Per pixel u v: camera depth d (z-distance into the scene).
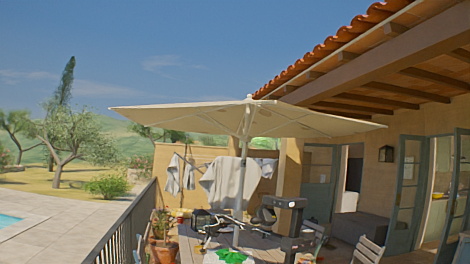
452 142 4.434
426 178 3.299
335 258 3.164
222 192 3.714
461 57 1.611
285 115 2.444
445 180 4.263
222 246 2.020
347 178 6.602
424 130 3.454
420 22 1.396
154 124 2.637
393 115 4.172
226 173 3.768
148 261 2.820
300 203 1.204
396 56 1.522
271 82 3.515
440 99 2.962
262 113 2.491
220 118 2.632
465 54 1.604
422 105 3.533
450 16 1.047
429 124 3.368
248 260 1.700
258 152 6.677
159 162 6.225
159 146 6.281
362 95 3.405
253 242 2.174
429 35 1.225
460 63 1.894
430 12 1.248
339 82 2.207
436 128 3.227
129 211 2.139
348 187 6.477
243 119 2.716
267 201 1.287
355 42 1.875
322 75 2.657
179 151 6.347
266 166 4.336
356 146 7.862
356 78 1.989
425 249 3.101
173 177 4.095
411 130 3.723
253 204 6.460
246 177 3.850
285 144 3.165
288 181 3.065
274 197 1.273
